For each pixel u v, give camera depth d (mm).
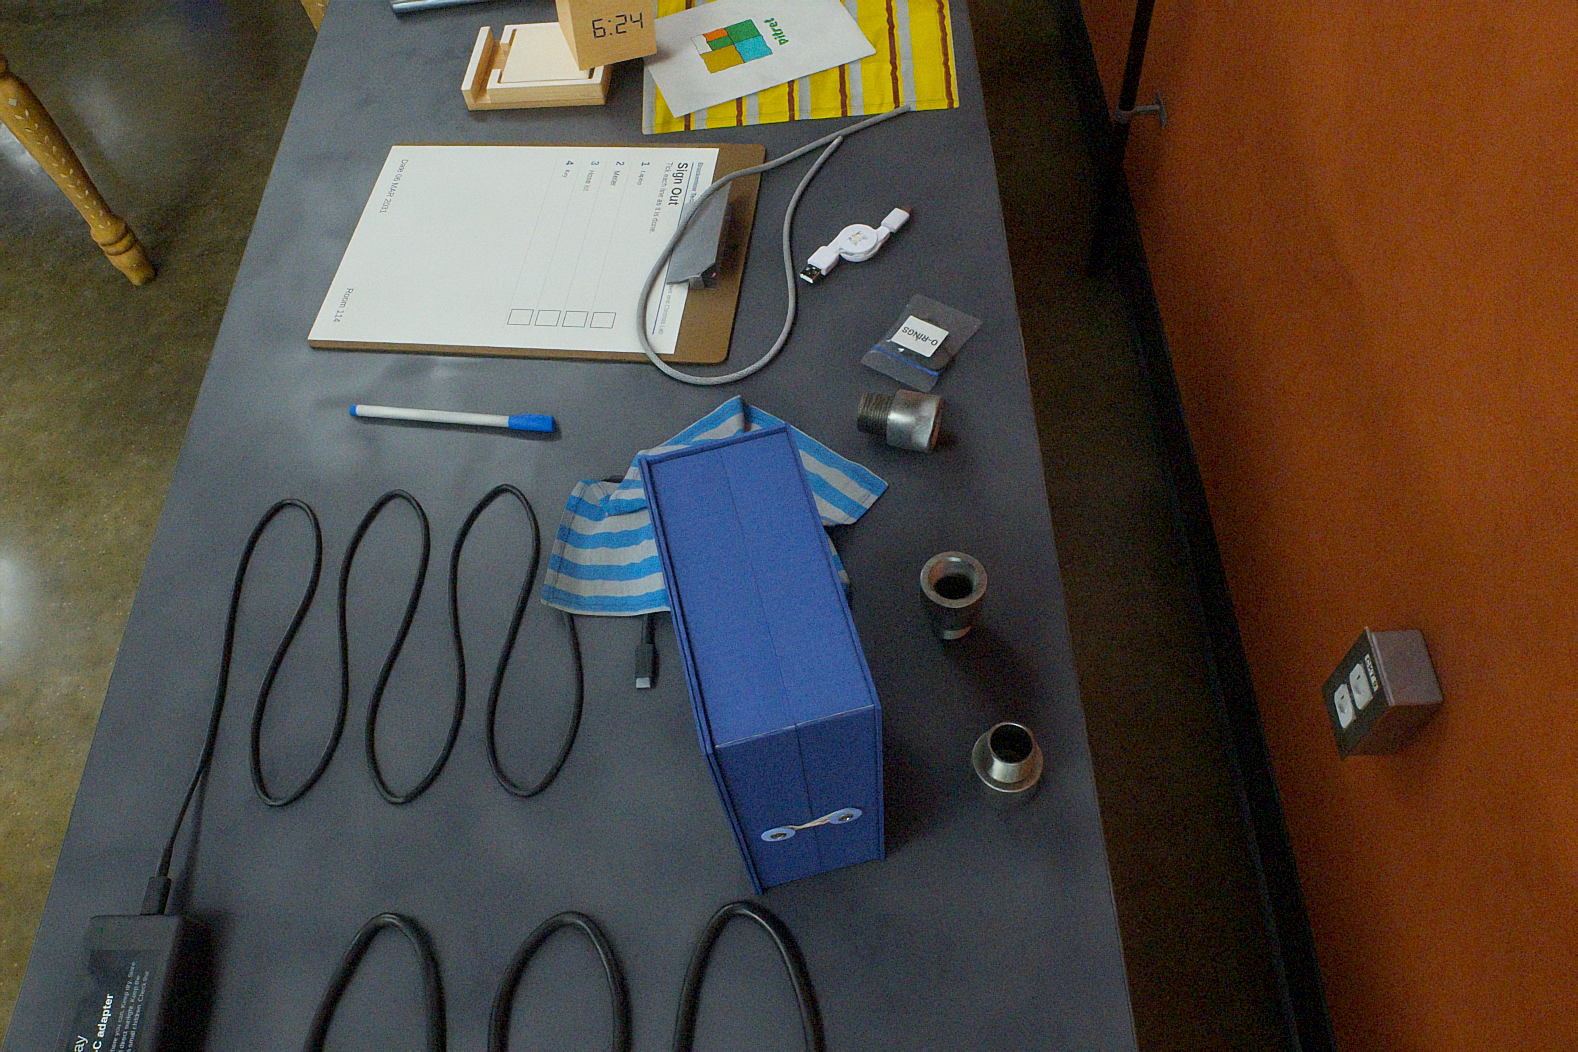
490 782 659
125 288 2019
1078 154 1961
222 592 745
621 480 759
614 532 731
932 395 731
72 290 2032
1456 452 849
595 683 685
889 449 754
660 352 811
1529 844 776
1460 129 810
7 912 1439
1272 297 1202
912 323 791
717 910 609
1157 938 1296
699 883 617
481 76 984
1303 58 1075
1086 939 584
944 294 819
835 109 931
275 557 755
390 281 874
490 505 761
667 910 612
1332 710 992
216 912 634
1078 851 607
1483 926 841
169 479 1780
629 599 711
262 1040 596
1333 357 1060
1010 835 615
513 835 641
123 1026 576
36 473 1815
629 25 934
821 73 957
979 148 893
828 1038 572
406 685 697
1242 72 1241
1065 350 1744
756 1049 572
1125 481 1613
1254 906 1304
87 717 1575
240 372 845
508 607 718
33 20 2508
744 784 479
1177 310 1547
